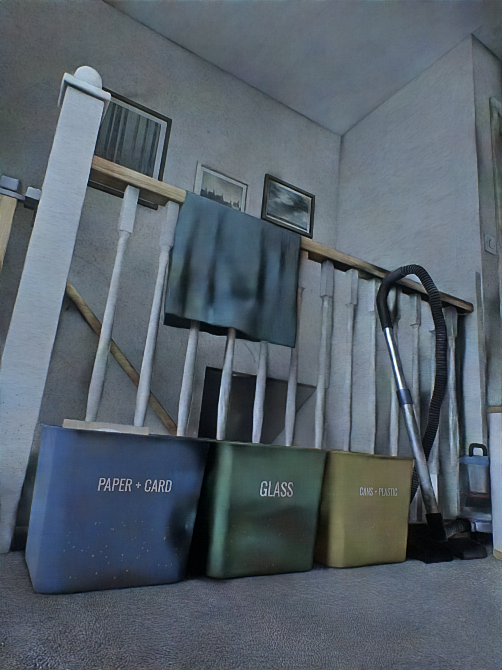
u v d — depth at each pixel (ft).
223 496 2.664
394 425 4.883
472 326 5.958
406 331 7.103
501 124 7.410
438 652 1.906
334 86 8.548
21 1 6.541
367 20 7.171
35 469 5.622
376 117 8.927
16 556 2.675
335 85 8.522
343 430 4.507
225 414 3.773
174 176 7.438
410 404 4.343
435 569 3.295
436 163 7.285
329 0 6.907
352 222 8.900
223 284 3.916
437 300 4.386
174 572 2.443
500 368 5.992
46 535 2.165
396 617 2.264
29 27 6.540
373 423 4.698
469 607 2.522
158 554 2.407
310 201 9.025
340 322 8.581
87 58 6.953
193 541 2.822
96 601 2.109
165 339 6.861
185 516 2.512
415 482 4.457
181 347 6.983
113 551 2.285
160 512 2.438
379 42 7.538
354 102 8.897
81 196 3.323
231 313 3.855
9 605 1.974
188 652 1.703
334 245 9.223
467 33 7.232
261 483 2.795
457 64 7.333
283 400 8.781
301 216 8.819
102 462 2.303
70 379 6.025
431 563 3.449
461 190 6.737
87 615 1.946
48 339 3.032
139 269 6.826
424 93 7.869
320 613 2.222
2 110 6.140
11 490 2.770
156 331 3.579
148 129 7.293
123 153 6.980
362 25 7.264
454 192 6.844
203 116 7.972
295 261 4.385
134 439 2.405
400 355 7.108
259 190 8.383
